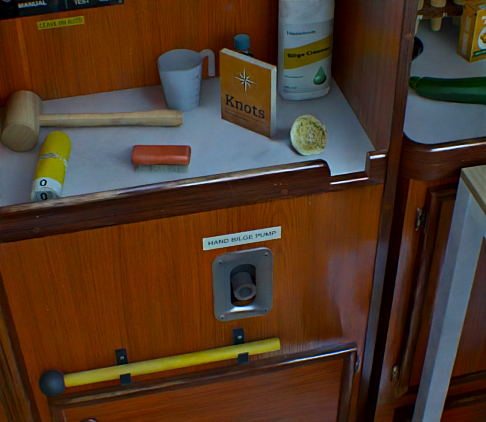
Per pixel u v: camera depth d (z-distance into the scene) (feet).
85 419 4.977
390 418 5.779
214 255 4.463
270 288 4.690
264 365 5.023
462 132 4.559
